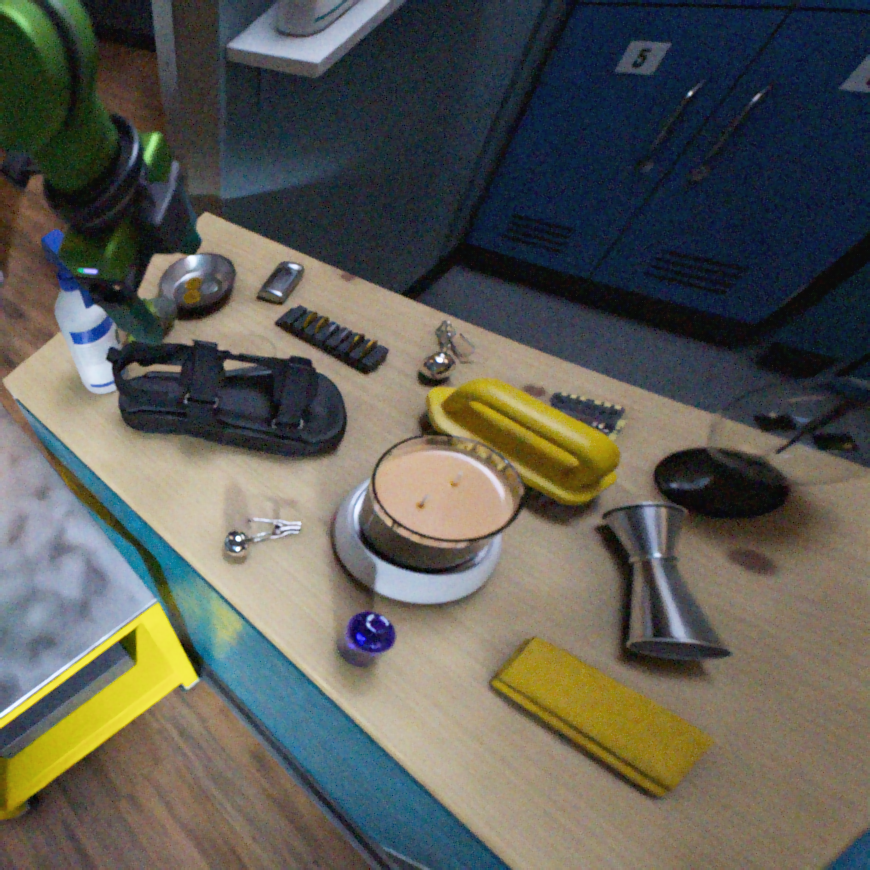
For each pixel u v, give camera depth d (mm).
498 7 1034
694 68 1094
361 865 1117
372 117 1013
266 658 621
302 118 907
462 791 442
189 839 1225
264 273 762
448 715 467
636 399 539
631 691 426
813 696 417
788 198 1118
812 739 407
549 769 434
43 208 2554
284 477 612
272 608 551
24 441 925
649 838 405
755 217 1164
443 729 463
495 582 501
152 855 1233
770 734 413
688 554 472
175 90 839
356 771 660
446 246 1573
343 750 632
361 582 527
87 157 313
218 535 605
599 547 491
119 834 1272
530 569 498
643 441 521
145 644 1241
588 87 1209
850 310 1147
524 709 454
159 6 765
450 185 1357
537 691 441
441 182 1321
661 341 1417
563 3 1150
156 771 1308
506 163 1399
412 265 1523
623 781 421
